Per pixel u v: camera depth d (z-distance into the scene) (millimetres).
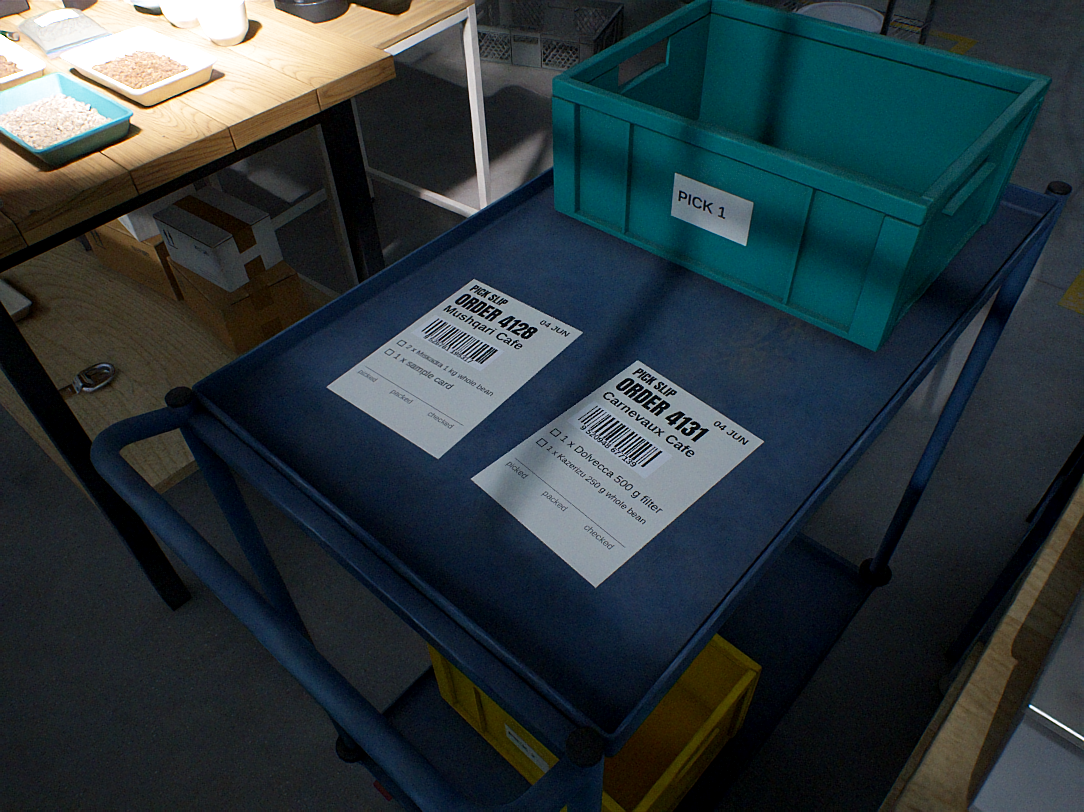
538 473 699
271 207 2753
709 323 829
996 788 527
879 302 740
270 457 692
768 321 828
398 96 3298
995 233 919
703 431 726
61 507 1890
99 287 1995
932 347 792
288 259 2541
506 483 693
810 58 952
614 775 1281
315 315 825
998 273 829
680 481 688
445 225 2642
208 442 731
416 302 869
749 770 1429
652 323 832
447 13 1937
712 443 716
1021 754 530
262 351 795
